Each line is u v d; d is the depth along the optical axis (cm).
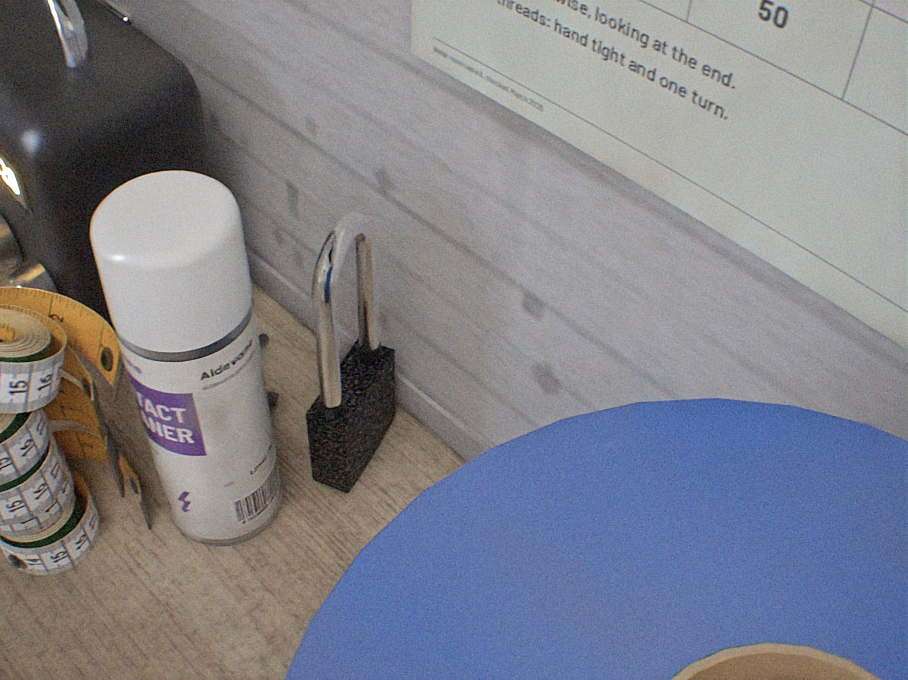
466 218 37.2
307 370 49.2
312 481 44.5
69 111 38.0
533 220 34.4
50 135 37.5
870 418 27.5
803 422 22.1
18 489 36.0
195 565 41.2
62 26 38.6
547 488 20.6
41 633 38.4
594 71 28.4
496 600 18.7
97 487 43.7
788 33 23.0
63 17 38.5
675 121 27.1
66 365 39.5
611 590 19.0
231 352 34.4
